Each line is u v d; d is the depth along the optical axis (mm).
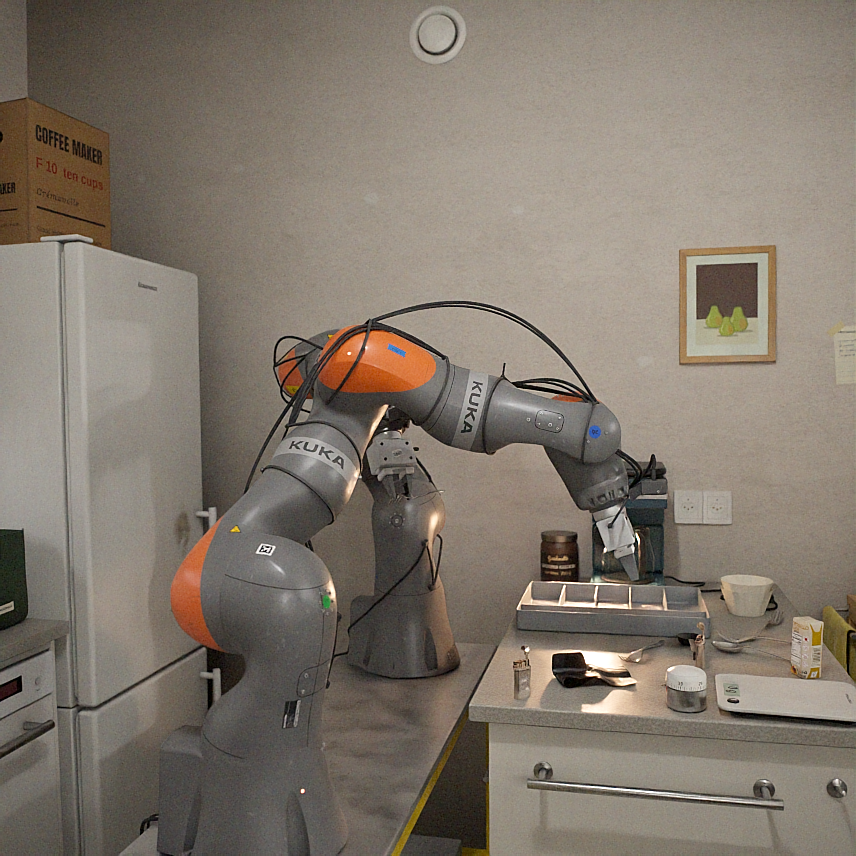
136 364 2125
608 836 1349
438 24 2336
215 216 2544
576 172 2291
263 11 2479
